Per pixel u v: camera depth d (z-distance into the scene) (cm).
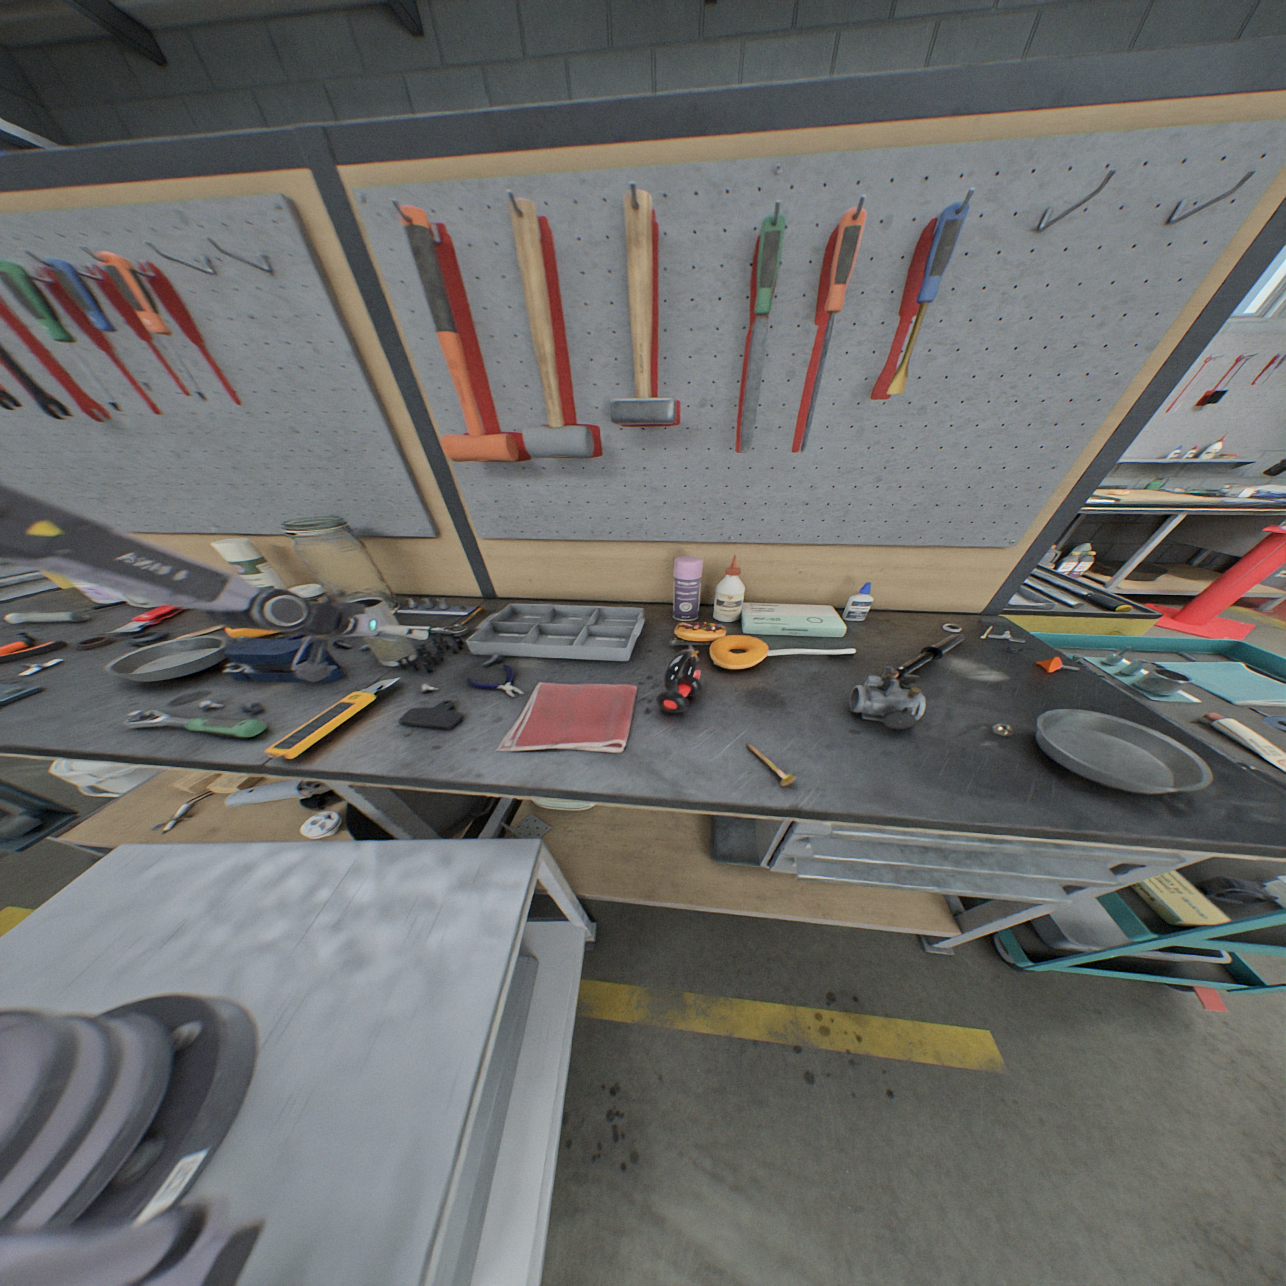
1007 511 70.5
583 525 80.6
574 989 75.0
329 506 83.4
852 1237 61.0
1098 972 79.5
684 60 176.0
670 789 45.2
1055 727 52.5
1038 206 46.0
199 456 78.3
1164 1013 84.0
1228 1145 68.5
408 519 83.7
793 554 82.6
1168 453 260.8
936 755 49.6
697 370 60.3
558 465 72.6
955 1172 66.2
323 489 80.7
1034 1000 86.1
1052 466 64.8
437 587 98.7
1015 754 49.6
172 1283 17.2
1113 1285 57.4
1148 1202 63.5
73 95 200.5
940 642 71.6
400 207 47.3
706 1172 66.4
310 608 42.4
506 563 91.5
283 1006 38.1
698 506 75.4
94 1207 26.0
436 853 51.9
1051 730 51.9
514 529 82.9
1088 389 57.3
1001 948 92.1
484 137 47.7
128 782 128.7
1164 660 84.5
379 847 52.7
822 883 93.3
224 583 34.8
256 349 64.2
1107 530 301.3
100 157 52.1
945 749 50.5
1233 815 41.6
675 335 57.6
